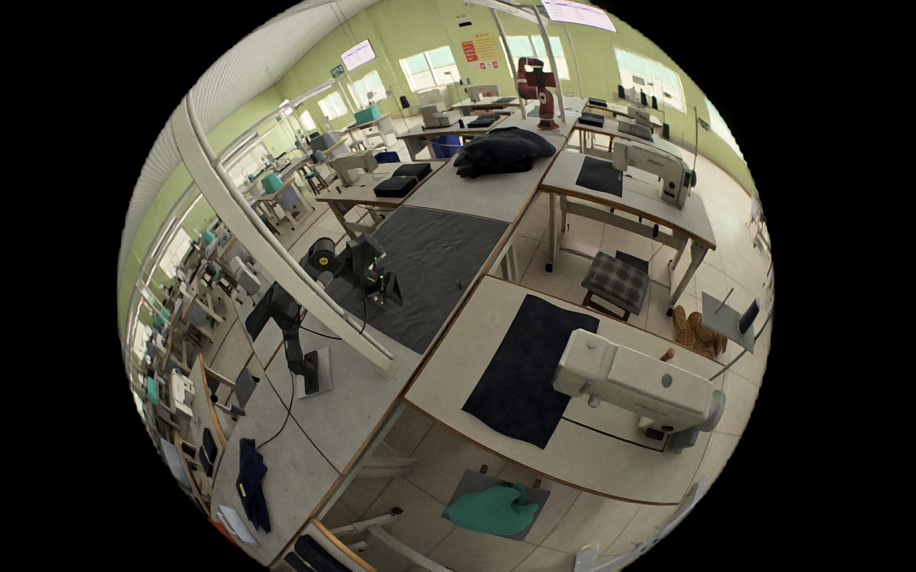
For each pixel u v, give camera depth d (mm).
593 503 796
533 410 630
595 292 1117
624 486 387
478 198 1264
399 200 1479
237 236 327
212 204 260
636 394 352
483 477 777
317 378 870
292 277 458
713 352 922
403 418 1450
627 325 672
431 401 735
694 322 1073
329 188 2085
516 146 1223
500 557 731
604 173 1143
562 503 872
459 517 646
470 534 890
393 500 1119
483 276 958
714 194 1606
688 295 1248
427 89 5305
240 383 1403
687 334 1052
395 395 776
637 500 331
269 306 562
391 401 766
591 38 1831
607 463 459
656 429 408
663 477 331
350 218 3098
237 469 671
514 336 777
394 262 1145
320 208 3715
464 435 647
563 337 722
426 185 1501
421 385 775
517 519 585
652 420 404
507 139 1267
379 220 2748
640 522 519
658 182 1001
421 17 2953
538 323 770
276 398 884
